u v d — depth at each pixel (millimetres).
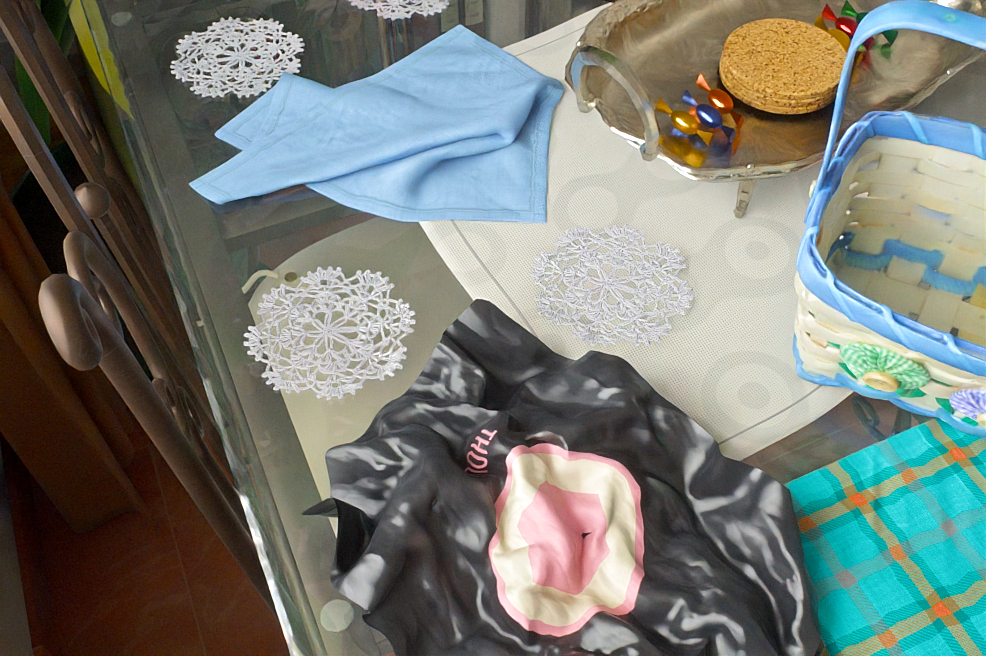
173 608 1286
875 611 503
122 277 574
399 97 750
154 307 705
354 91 753
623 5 714
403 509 483
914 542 526
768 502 501
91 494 1285
